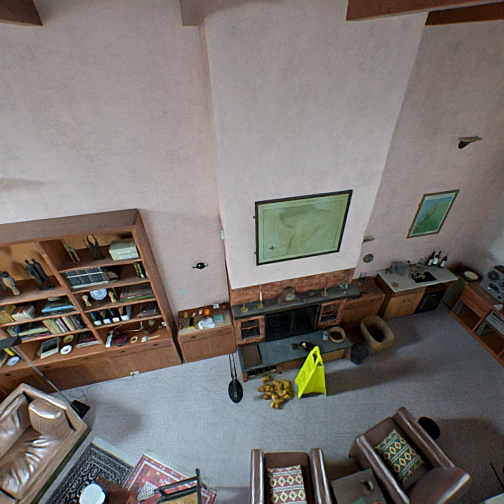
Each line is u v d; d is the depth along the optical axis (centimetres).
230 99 206.3
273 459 294.7
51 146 247.9
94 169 268.1
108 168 270.5
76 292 305.5
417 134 328.4
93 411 375.2
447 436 346.7
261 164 243.5
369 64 214.1
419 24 205.3
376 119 243.1
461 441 342.1
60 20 201.0
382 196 374.2
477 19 212.4
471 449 335.3
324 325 429.3
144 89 238.2
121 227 268.3
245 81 201.4
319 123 233.3
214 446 340.9
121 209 299.1
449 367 420.1
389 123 248.3
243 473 319.1
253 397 387.7
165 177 289.1
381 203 381.5
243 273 320.2
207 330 389.3
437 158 356.9
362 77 218.8
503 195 426.5
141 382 406.8
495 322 420.2
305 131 234.7
